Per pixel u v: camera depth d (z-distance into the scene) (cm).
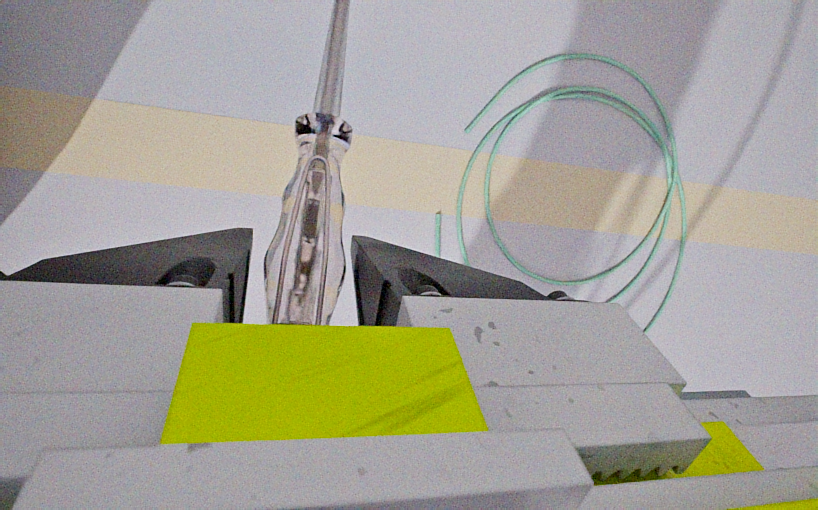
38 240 24.9
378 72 26.7
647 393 6.8
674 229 32.6
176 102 24.9
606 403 6.5
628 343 7.9
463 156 28.6
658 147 31.1
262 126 26.0
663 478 6.8
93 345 5.7
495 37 27.6
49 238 24.9
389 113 27.3
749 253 34.3
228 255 9.8
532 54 28.3
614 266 32.2
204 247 10.3
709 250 33.5
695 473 7.0
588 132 29.9
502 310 8.0
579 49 28.8
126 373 5.5
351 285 28.8
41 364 5.4
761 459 9.2
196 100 25.1
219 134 25.6
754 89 31.8
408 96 27.3
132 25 23.9
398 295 8.3
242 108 25.6
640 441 6.0
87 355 5.6
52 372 5.3
